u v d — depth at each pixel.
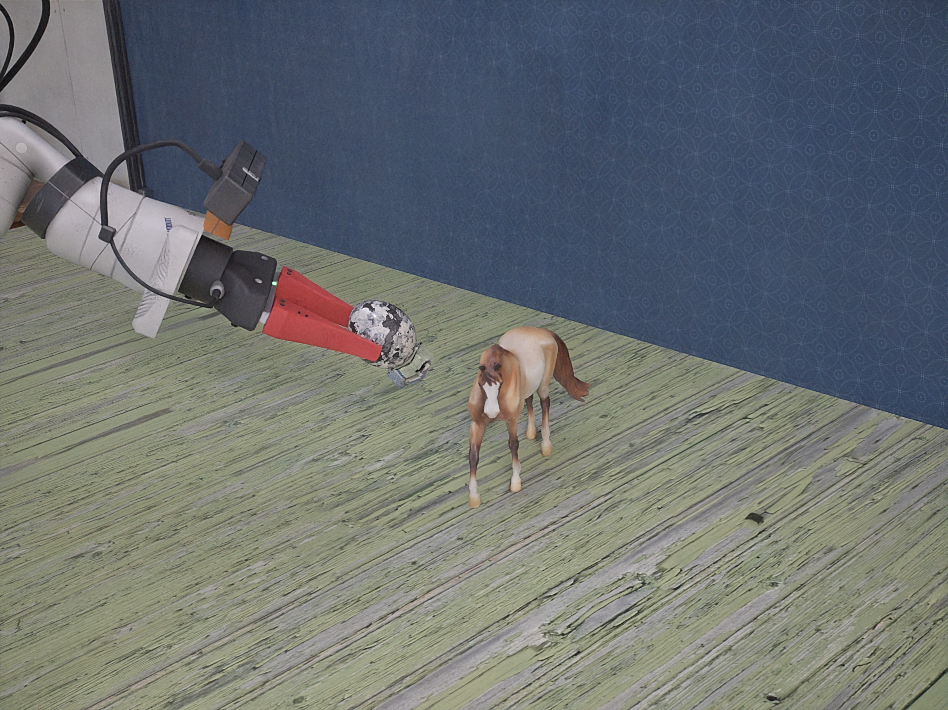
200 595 1.078
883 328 1.305
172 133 2.111
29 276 1.864
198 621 1.043
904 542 1.101
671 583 1.061
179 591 1.085
